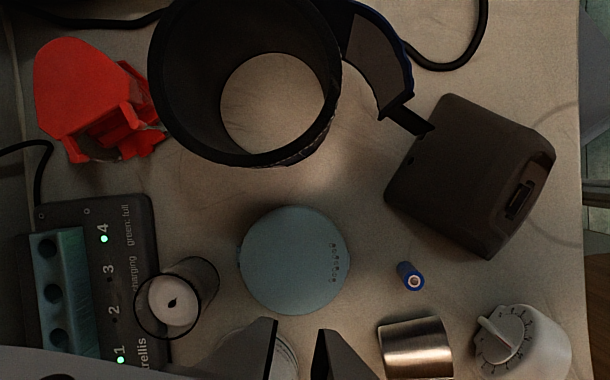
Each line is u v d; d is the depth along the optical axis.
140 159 0.355
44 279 0.306
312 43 0.252
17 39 0.354
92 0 0.349
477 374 0.352
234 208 0.354
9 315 0.332
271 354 0.129
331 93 0.213
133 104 0.296
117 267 0.334
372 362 0.356
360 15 0.229
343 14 0.238
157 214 0.357
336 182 0.348
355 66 0.328
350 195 0.349
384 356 0.313
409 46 0.332
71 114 0.286
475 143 0.294
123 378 0.077
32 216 0.359
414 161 0.325
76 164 0.358
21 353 0.079
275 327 0.153
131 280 0.334
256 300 0.357
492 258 0.346
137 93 0.297
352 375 0.122
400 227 0.348
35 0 0.336
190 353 0.363
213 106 0.325
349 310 0.354
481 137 0.292
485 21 0.322
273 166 0.263
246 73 0.347
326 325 0.356
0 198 0.329
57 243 0.304
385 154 0.345
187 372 0.096
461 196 0.287
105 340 0.338
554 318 0.347
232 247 0.356
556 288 0.345
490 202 0.273
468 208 0.281
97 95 0.284
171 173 0.354
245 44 0.307
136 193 0.342
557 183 0.340
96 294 0.336
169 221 0.357
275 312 0.357
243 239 0.355
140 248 0.333
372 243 0.350
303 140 0.215
